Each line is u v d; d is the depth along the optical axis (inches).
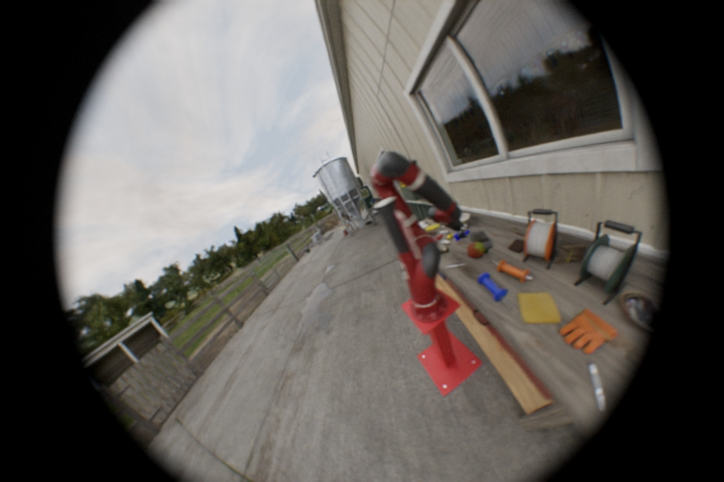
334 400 34.45
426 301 21.53
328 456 17.13
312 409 32.47
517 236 24.93
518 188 22.22
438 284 56.36
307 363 54.83
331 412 30.35
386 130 78.97
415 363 37.56
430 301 21.57
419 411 23.32
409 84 34.77
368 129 111.92
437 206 21.15
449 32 14.62
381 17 21.23
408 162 17.86
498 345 23.42
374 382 36.96
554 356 6.44
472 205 42.11
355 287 104.36
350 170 239.26
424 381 30.66
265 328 101.36
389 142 84.68
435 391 26.49
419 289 20.96
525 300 13.59
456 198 49.95
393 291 80.01
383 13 19.61
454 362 31.04
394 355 44.07
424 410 23.04
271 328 97.96
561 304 9.55
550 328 8.82
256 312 144.52
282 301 142.04
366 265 129.57
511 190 24.06
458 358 31.43
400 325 56.09
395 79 39.65
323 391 38.90
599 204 7.23
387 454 15.57
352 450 18.12
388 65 36.33
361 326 66.14
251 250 1349.78
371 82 55.73
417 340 45.47
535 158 15.29
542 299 11.76
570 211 12.35
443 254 37.37
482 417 14.99
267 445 19.81
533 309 11.85
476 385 22.23
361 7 21.76
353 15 27.09
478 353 29.36
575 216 11.63
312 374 47.96
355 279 115.67
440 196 19.73
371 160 176.77
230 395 41.45
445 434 15.59
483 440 10.72
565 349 5.99
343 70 68.57
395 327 56.38
